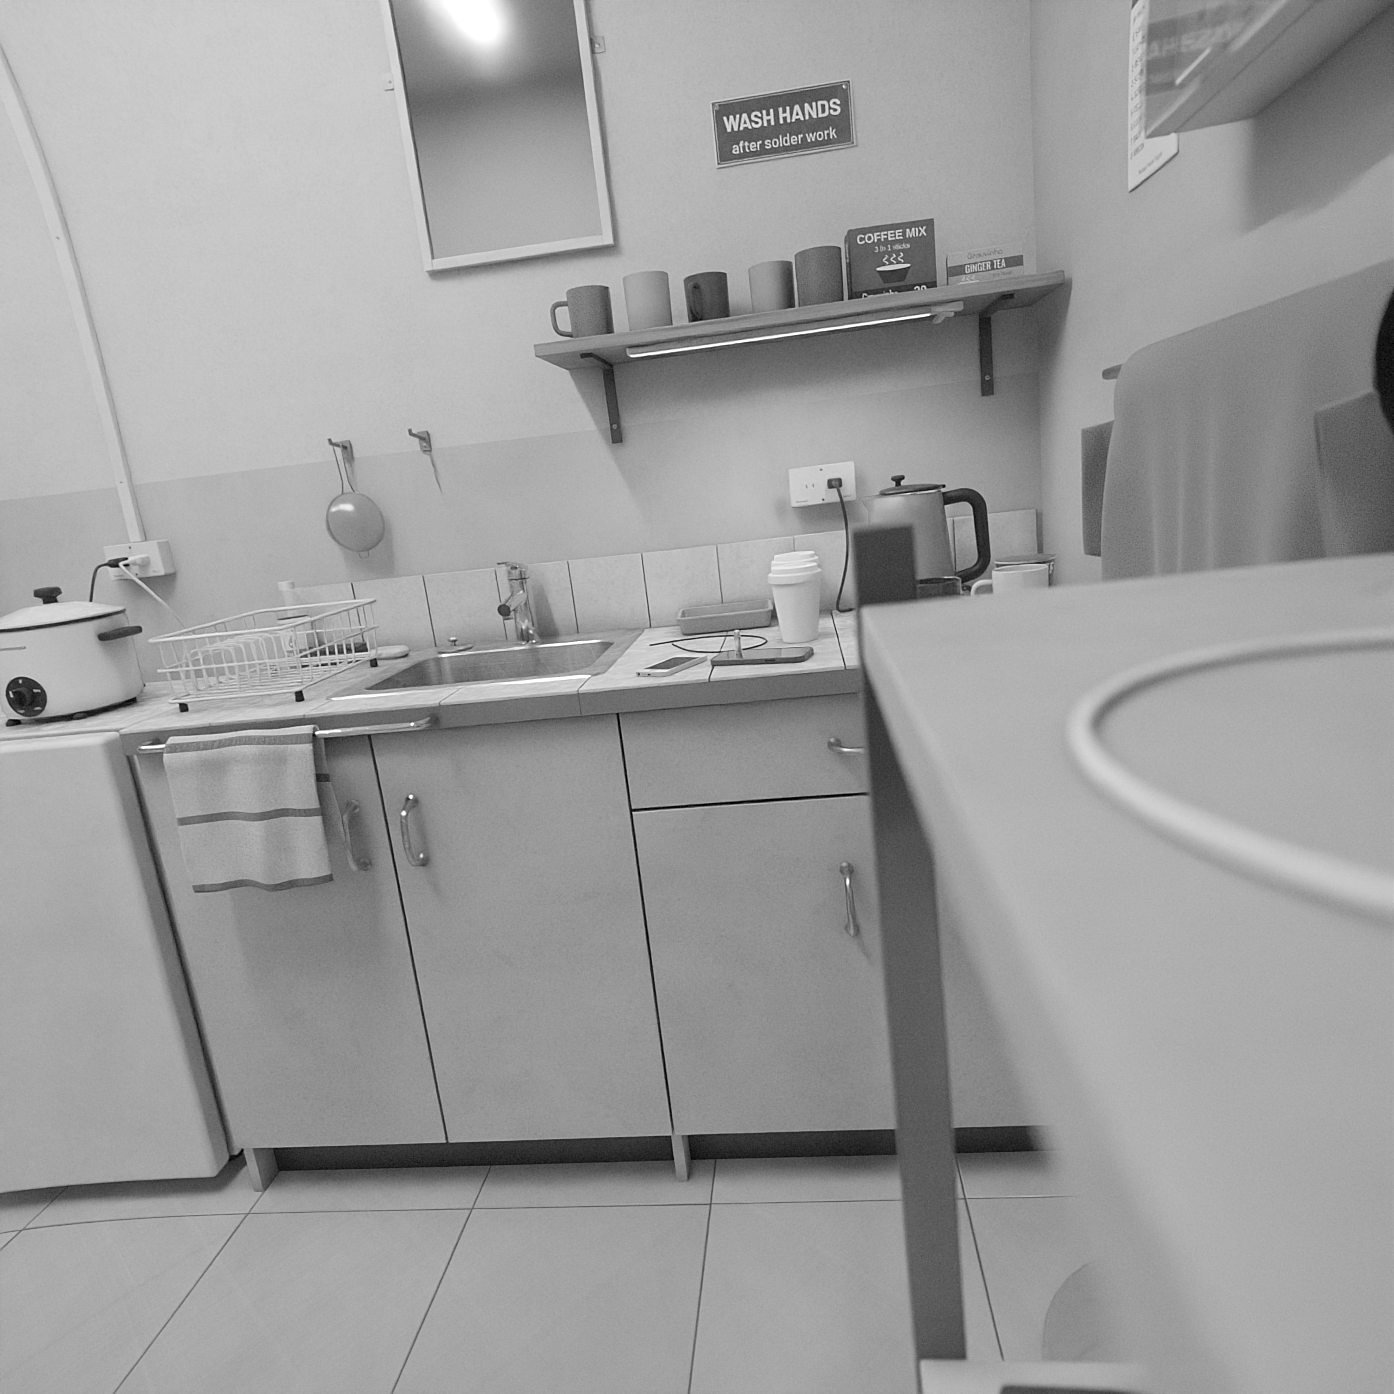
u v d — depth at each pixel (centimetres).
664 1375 123.9
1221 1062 11.1
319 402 183.9
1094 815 18.7
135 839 153.1
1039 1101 14.3
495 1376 126.6
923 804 26.8
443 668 181.2
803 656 136.3
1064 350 153.1
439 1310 137.8
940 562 159.3
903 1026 54.5
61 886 154.5
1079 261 141.7
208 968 154.7
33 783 150.5
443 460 184.0
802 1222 146.2
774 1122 150.8
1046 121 152.2
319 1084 157.8
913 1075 55.1
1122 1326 10.8
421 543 188.3
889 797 51.4
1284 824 17.3
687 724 136.9
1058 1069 12.9
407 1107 157.1
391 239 175.5
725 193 168.1
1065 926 14.6
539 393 179.2
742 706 135.4
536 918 146.7
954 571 162.8
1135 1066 11.3
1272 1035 11.5
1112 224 126.4
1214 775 20.1
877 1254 138.7
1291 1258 8.5
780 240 168.9
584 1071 152.1
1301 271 82.0
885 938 53.3
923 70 160.6
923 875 52.2
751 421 176.5
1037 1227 140.2
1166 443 92.9
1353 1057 11.0
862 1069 147.0
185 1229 160.2
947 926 140.1
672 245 170.9
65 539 195.7
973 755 23.2
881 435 174.8
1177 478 91.2
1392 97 71.0
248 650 197.4
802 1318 129.7
